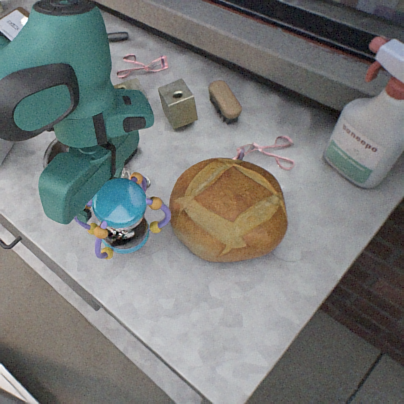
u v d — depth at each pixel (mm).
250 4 896
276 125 893
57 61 506
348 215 771
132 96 621
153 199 691
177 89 899
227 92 910
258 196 713
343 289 1306
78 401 1486
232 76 980
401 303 1158
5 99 488
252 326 709
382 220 755
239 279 751
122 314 759
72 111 540
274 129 889
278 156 845
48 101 507
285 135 877
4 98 488
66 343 1592
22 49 498
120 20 1147
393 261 1077
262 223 699
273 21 878
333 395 1356
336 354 1411
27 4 1258
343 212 775
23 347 1614
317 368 1401
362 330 1381
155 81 1016
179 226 750
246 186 722
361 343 1413
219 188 727
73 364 1550
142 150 925
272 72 883
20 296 1717
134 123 598
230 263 768
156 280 778
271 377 1413
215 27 915
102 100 566
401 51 612
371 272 1165
